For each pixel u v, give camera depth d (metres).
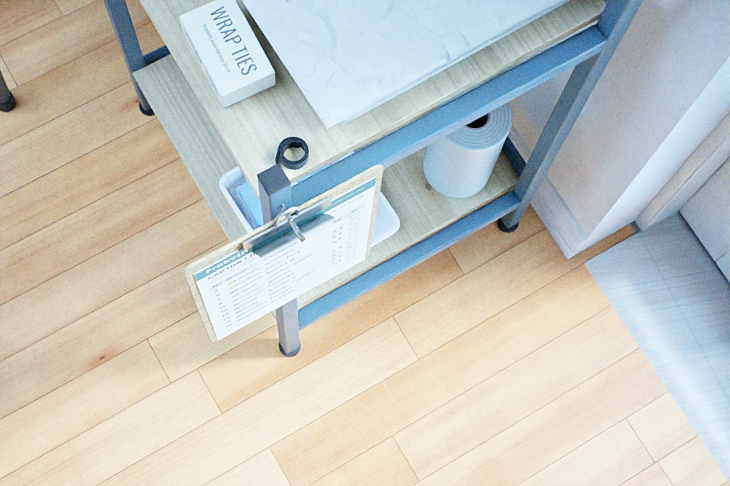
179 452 1.741
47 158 1.868
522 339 1.821
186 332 1.795
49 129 1.882
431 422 1.774
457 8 1.161
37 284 1.805
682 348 1.826
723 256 1.830
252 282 1.254
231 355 1.788
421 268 1.846
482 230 1.871
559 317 1.834
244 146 1.143
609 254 1.866
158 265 1.825
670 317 1.840
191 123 1.716
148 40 1.939
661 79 1.323
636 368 1.816
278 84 1.165
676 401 1.804
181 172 1.873
